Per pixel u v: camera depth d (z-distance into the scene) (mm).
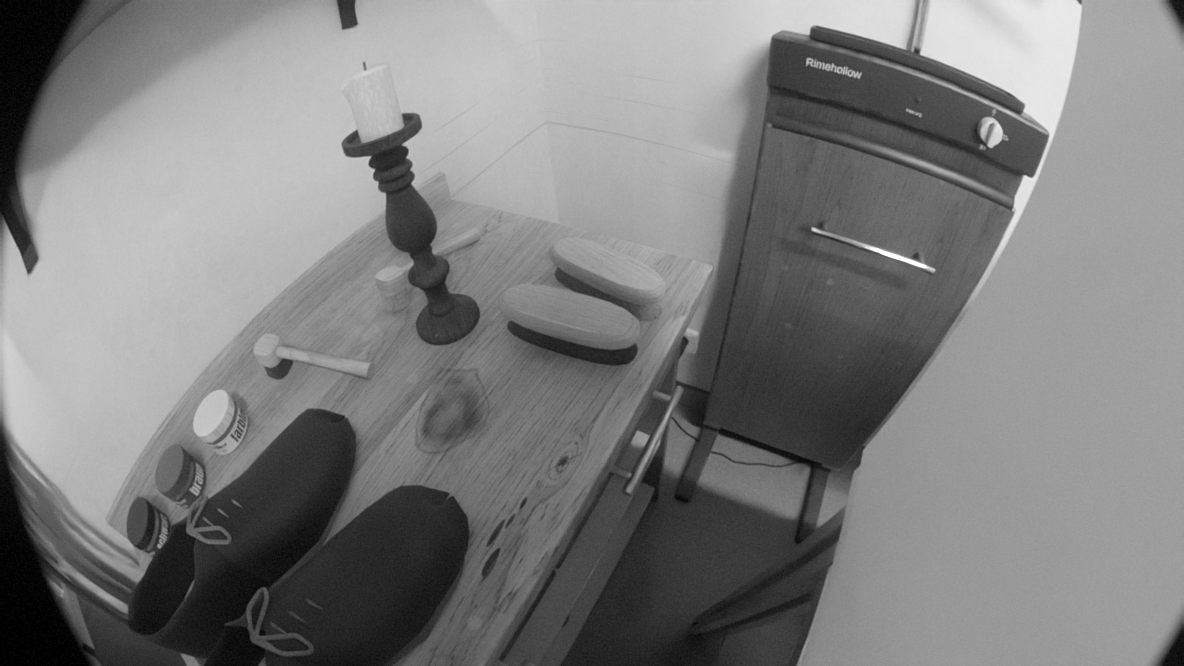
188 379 317
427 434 355
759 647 633
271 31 280
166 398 287
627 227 941
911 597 104
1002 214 432
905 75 402
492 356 419
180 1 146
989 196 429
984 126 370
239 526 208
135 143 180
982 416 110
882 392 755
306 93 365
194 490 266
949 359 153
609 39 653
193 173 267
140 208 214
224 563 183
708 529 1032
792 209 609
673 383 691
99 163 140
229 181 315
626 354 409
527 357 418
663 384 699
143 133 186
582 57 698
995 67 382
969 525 92
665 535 1025
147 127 188
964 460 112
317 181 431
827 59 441
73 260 135
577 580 640
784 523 1029
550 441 353
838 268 636
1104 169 56
